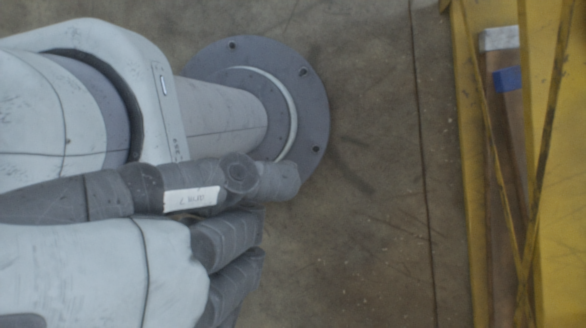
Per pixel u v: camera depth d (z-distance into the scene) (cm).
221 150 71.4
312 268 120.6
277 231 121.0
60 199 11.1
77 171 32.6
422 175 112.2
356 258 118.0
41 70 30.3
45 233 10.3
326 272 120.0
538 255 60.9
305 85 109.9
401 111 111.1
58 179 11.9
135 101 38.8
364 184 115.1
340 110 113.7
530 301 95.5
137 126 39.1
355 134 113.8
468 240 102.4
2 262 9.5
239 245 14.8
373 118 112.5
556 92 49.5
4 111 27.5
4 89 27.3
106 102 35.9
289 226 120.2
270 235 121.5
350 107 113.2
